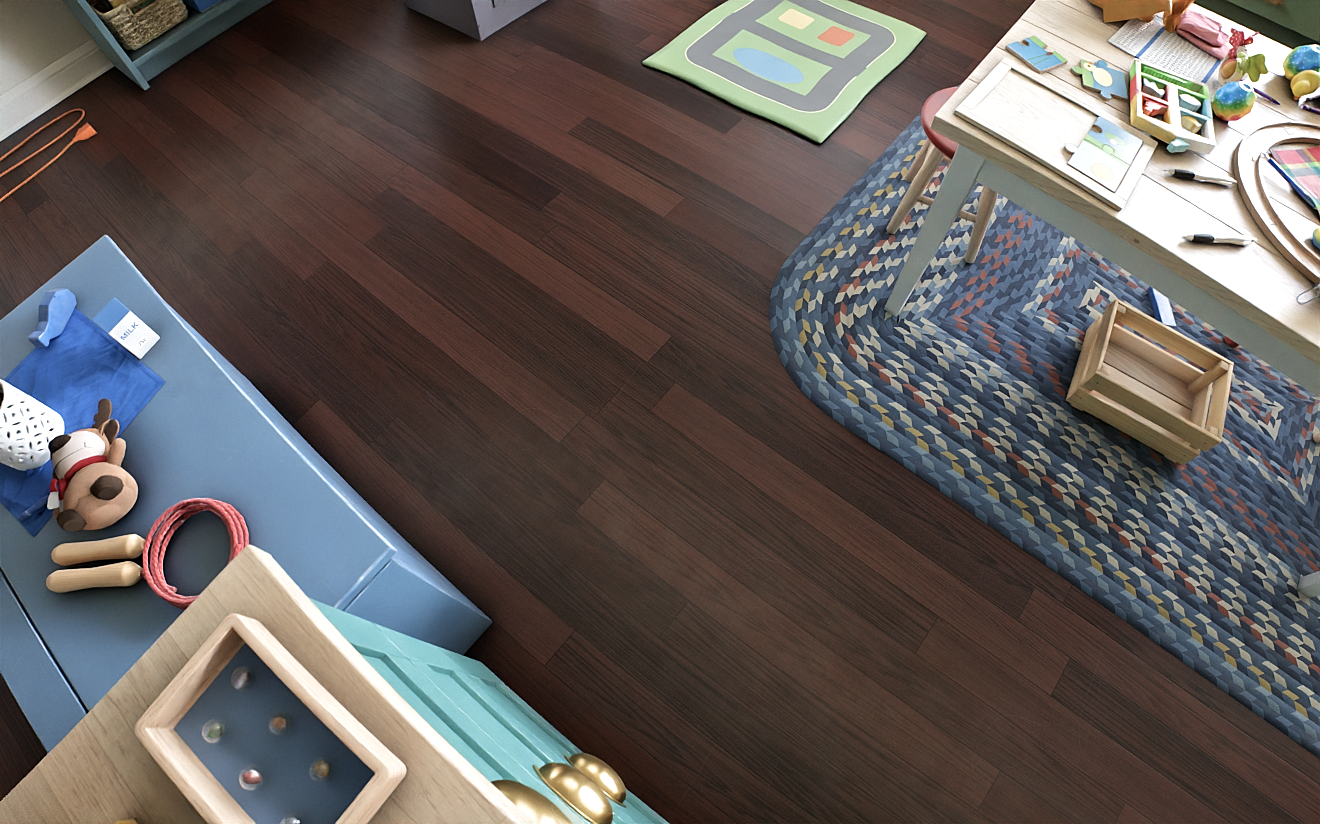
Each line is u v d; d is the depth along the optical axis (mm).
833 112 1729
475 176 1642
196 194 1654
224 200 1638
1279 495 1232
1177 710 1054
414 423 1334
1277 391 1348
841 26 1925
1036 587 1170
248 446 770
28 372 822
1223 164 926
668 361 1393
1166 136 925
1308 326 783
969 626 1143
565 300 1464
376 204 1608
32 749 1028
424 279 1497
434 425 1332
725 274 1493
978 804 1005
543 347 1411
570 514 1248
